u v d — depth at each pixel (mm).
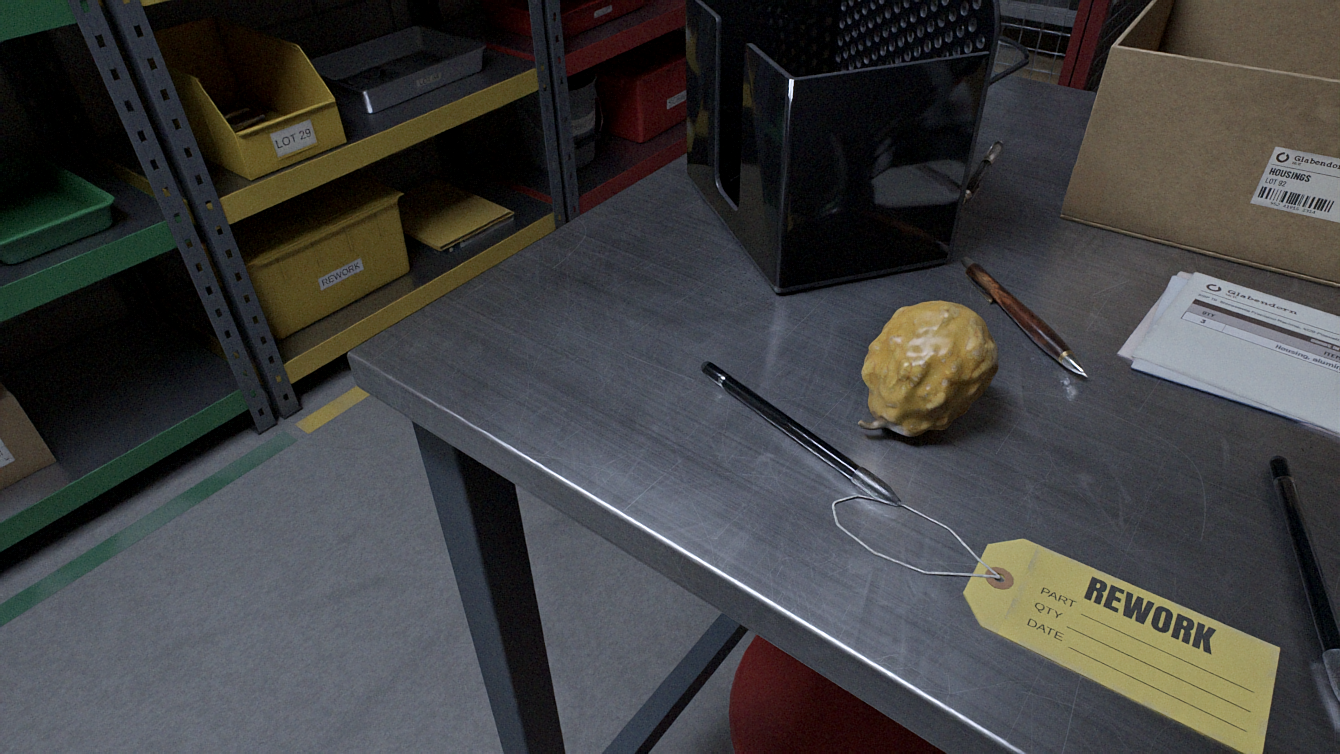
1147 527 435
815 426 497
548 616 1469
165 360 1841
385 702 1355
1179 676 371
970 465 470
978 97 546
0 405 1504
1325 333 549
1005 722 358
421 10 2271
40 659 1430
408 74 1884
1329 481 457
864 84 518
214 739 1316
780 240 572
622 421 503
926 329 453
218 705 1358
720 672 1382
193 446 1811
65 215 1537
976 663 378
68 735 1328
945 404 457
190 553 1592
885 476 465
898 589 409
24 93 1669
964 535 433
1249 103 564
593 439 492
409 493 1695
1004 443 483
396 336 572
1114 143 622
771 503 452
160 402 1736
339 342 1910
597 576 1531
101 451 1631
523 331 573
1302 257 594
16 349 1828
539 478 482
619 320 581
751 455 480
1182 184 611
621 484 465
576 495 465
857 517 443
